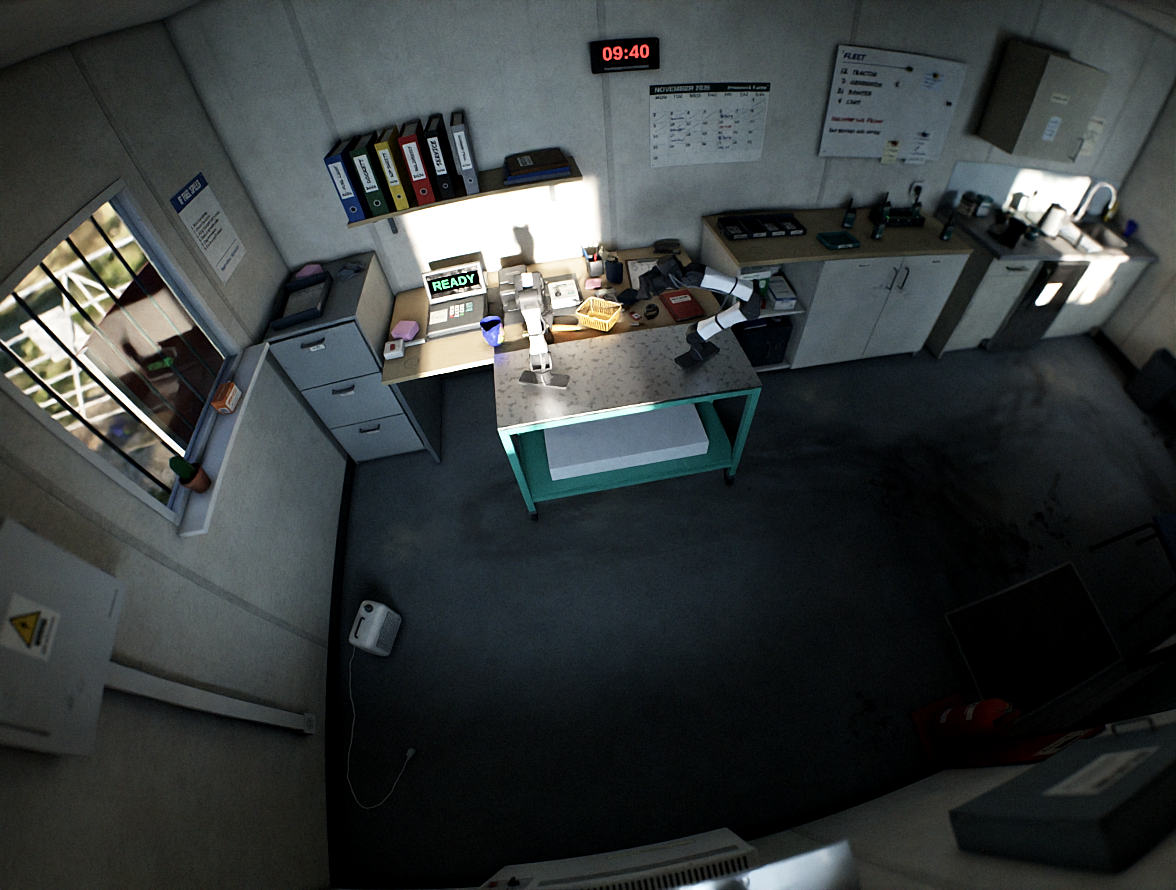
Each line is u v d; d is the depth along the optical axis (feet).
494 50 5.195
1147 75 5.114
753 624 6.588
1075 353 9.338
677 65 5.688
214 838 3.212
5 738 1.593
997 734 4.184
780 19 5.157
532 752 5.793
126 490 3.479
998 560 6.629
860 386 9.097
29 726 1.782
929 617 6.283
